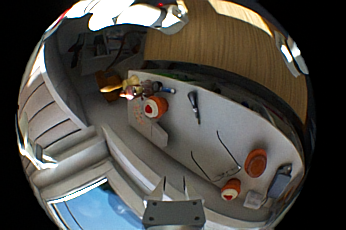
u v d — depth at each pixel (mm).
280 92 171
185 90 305
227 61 291
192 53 367
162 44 436
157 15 229
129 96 332
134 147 492
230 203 263
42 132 187
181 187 347
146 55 529
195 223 67
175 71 629
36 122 131
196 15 254
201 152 338
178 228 61
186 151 382
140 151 478
